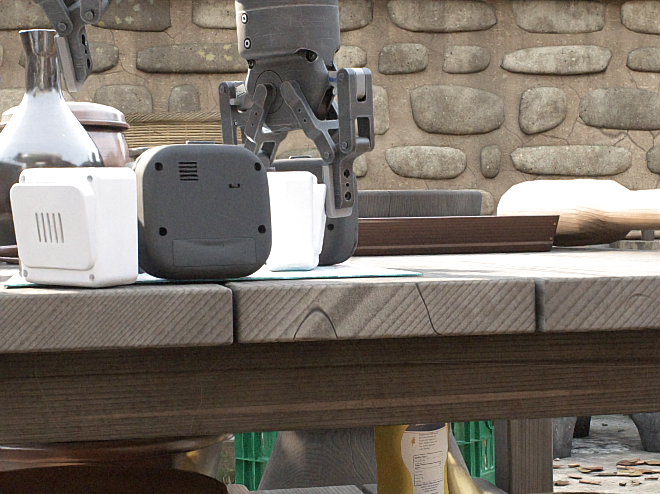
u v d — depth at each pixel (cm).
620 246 422.3
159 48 411.7
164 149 82.9
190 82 414.9
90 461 126.6
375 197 187.2
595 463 345.7
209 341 77.2
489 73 433.4
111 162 152.6
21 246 81.7
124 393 82.3
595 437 386.6
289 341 79.2
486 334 81.5
